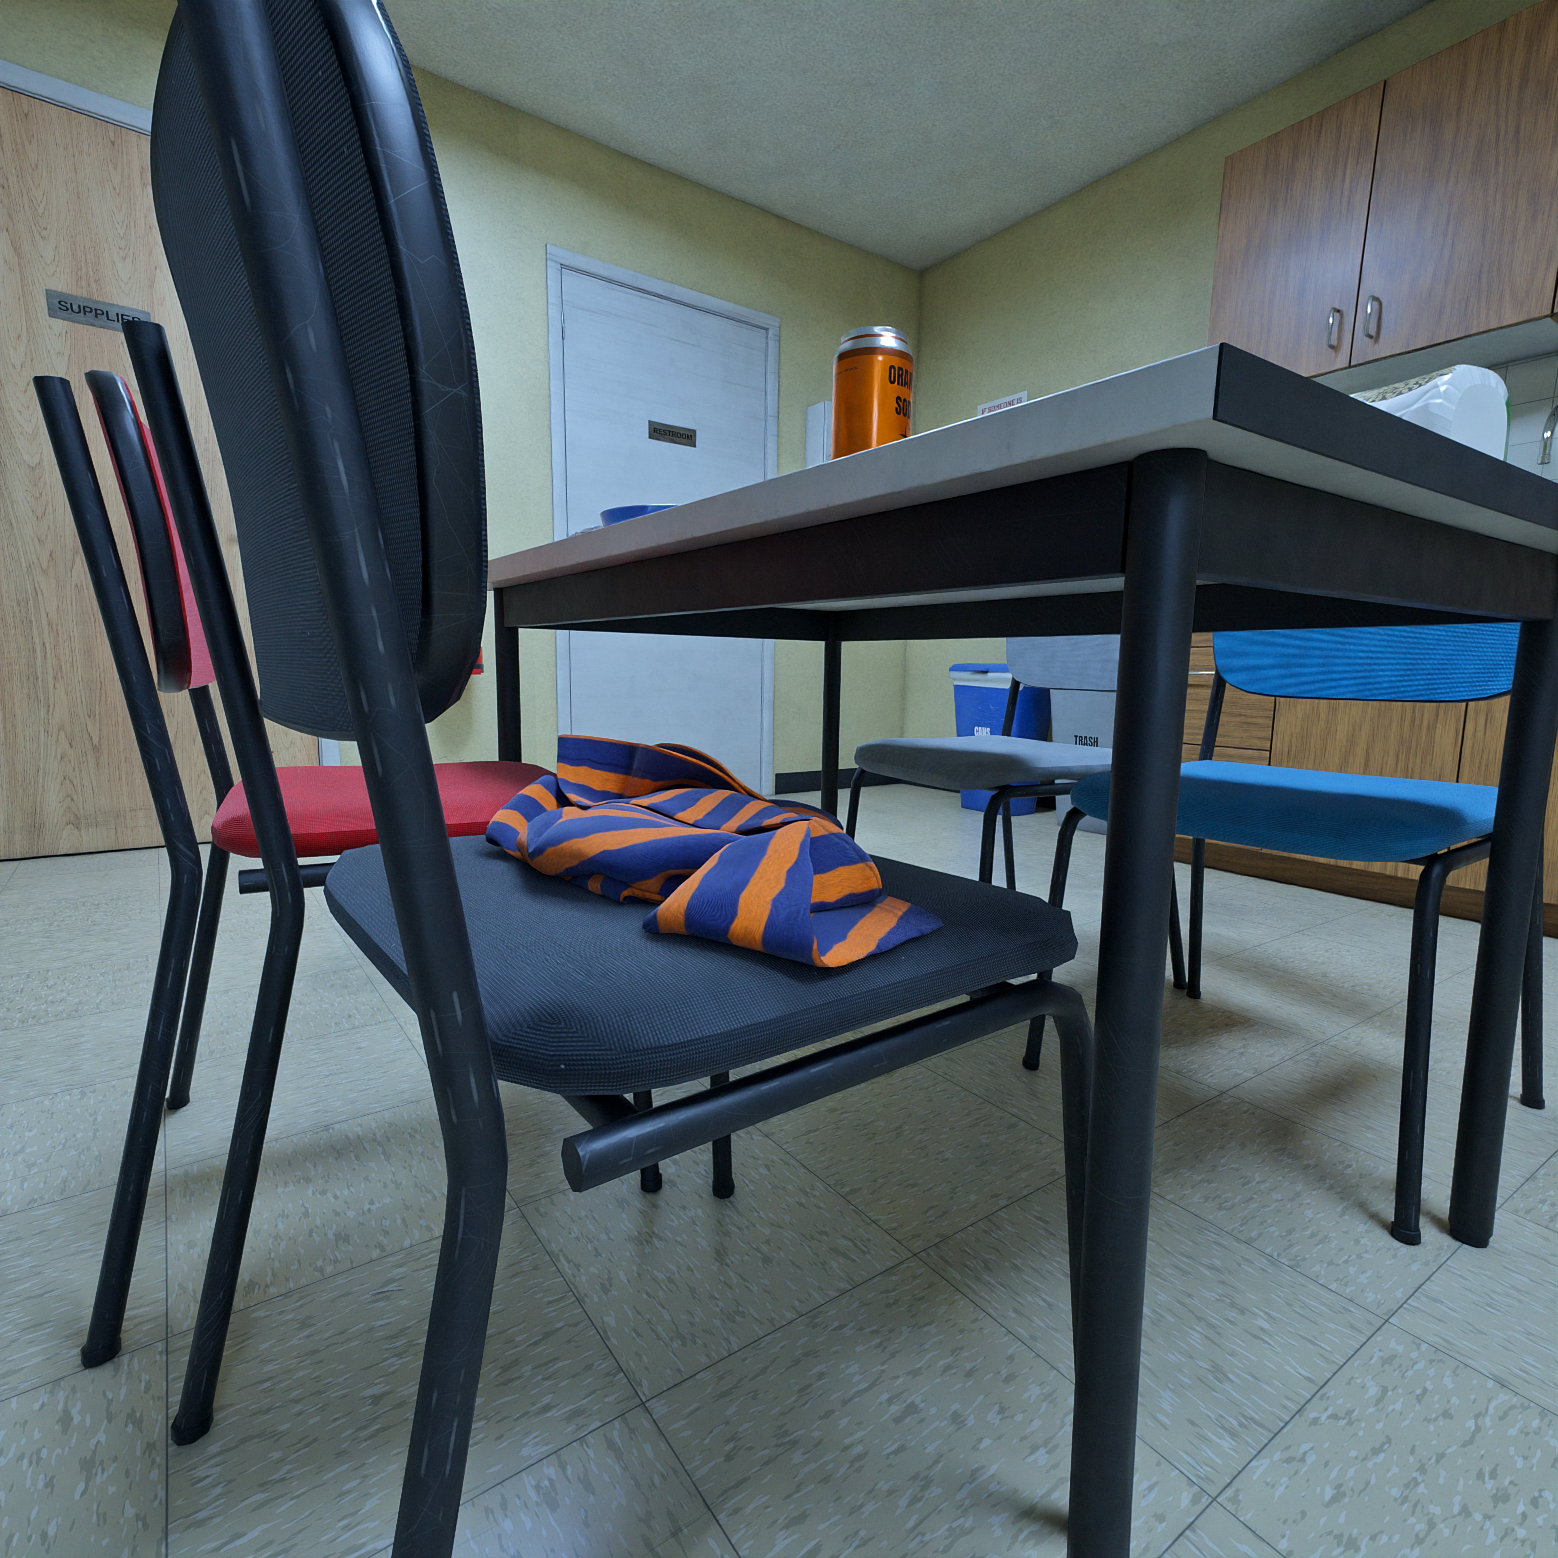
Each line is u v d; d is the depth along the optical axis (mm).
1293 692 1363
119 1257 742
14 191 2357
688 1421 688
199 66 243
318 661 373
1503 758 877
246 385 387
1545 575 804
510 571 1169
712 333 3582
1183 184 3147
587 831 522
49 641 2488
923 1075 1266
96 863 2487
